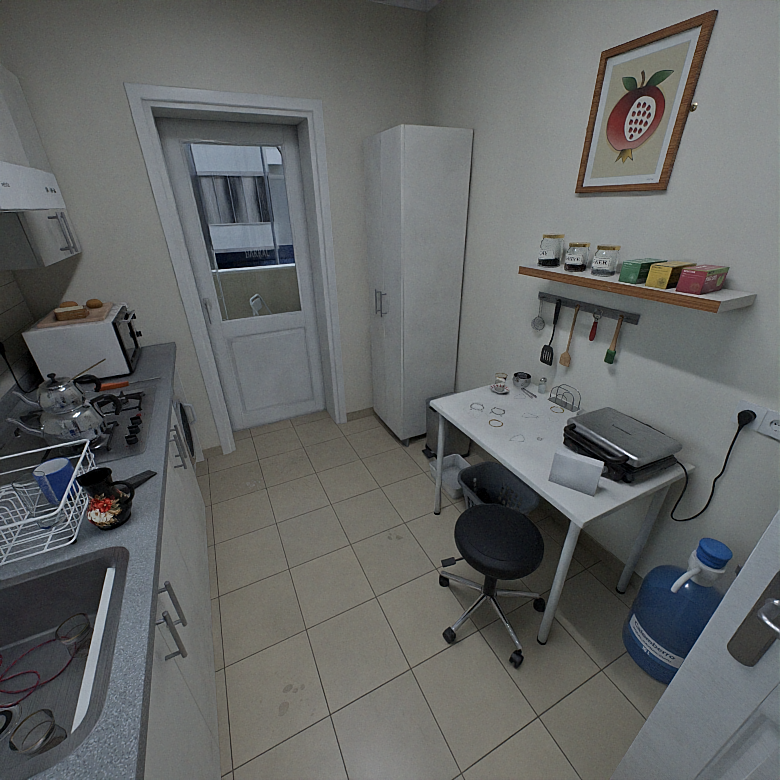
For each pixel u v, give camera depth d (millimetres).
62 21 1610
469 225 2250
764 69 1026
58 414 1194
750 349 1181
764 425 1181
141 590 810
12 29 1561
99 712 614
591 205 1546
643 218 1379
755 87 1049
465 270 2375
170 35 1768
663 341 1407
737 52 1066
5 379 1596
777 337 1118
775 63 1005
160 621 824
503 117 1853
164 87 1820
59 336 1653
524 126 1755
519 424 1652
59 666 828
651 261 1283
